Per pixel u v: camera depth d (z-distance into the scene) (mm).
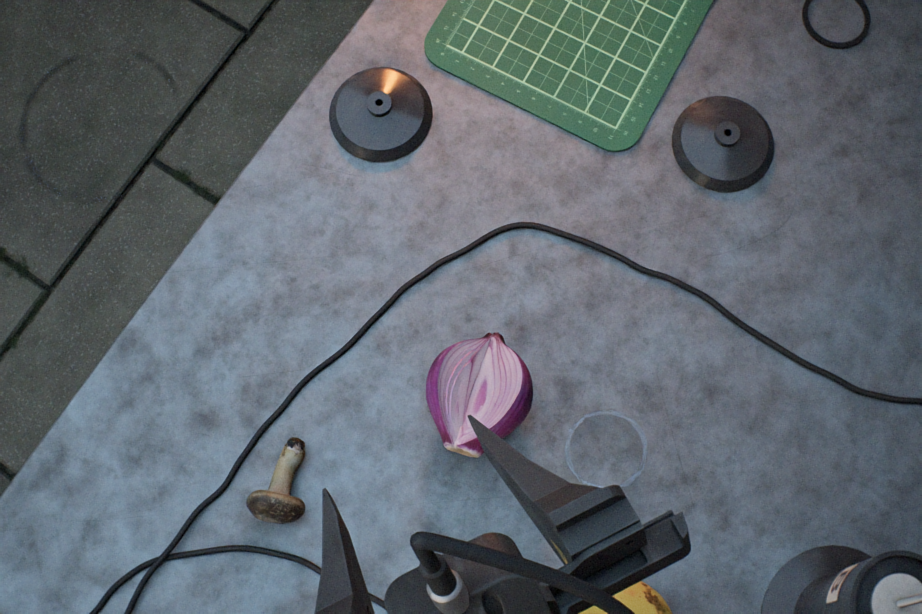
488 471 945
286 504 912
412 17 1041
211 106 1897
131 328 979
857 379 956
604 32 1031
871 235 985
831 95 1016
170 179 1869
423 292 981
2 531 941
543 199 998
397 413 958
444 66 1026
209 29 1930
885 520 928
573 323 972
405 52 1033
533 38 1031
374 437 953
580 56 1026
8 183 1875
